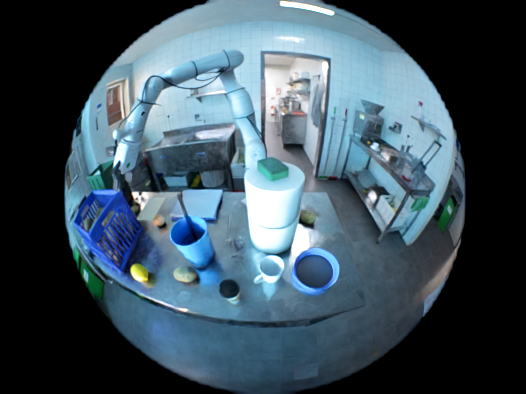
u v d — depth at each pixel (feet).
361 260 4.691
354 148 7.884
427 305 1.633
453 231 3.694
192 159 6.184
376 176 7.645
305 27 3.896
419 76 2.023
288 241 1.915
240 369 1.972
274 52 4.989
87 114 1.846
